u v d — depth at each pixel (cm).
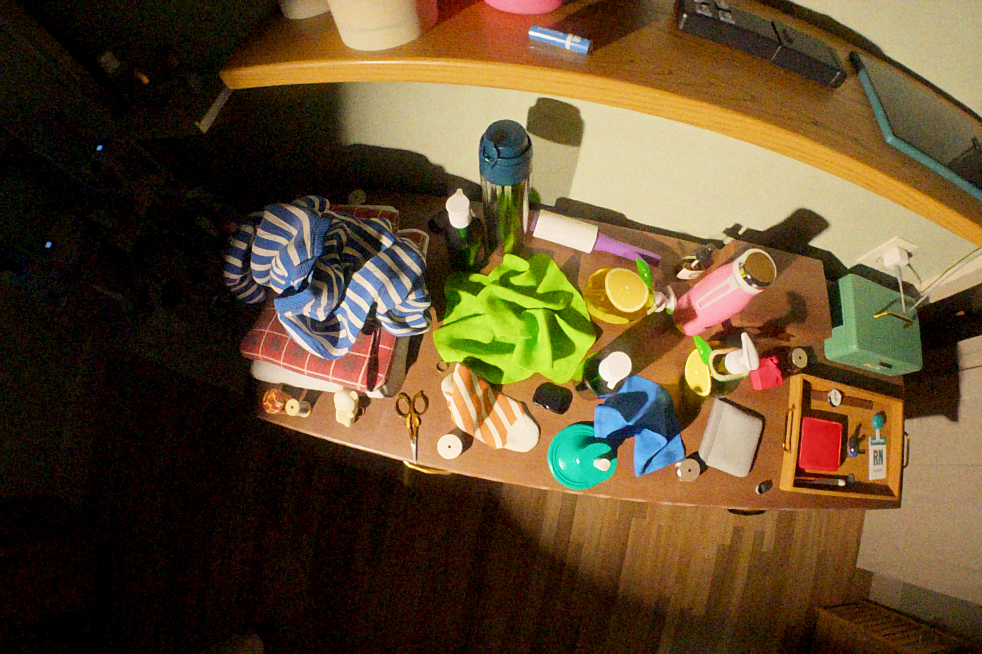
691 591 121.1
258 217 46.5
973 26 16.2
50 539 81.5
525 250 65.5
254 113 53.4
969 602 67.2
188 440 136.0
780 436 56.2
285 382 56.5
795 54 20.3
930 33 19.3
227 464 133.9
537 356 59.0
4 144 46.2
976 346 89.5
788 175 46.4
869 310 53.8
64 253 72.9
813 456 52.8
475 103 48.5
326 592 120.9
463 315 62.0
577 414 57.9
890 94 21.1
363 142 59.9
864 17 21.7
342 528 128.6
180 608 113.3
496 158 40.9
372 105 50.9
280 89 47.9
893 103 20.7
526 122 50.6
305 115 53.8
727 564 123.6
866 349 51.7
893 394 57.6
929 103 21.5
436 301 62.9
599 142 51.6
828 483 51.8
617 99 21.6
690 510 130.5
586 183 61.6
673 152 49.7
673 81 20.6
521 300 59.4
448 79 22.4
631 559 125.8
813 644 105.9
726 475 54.7
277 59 21.8
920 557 87.7
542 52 21.1
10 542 65.3
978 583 60.9
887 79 21.8
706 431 56.3
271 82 23.2
